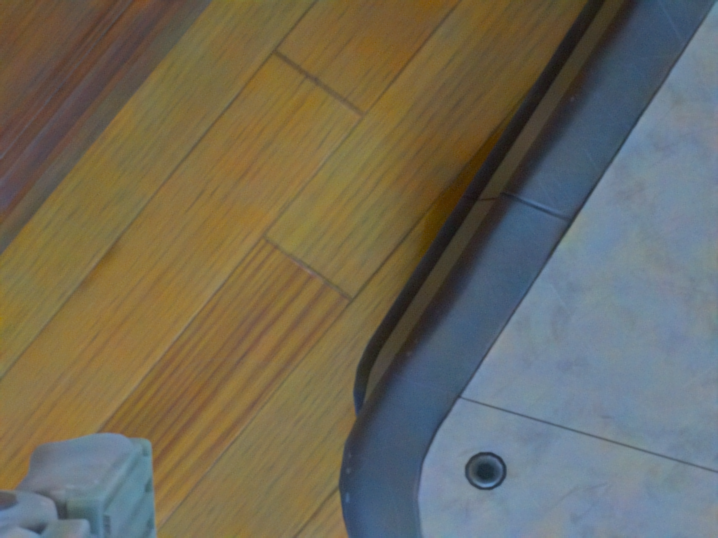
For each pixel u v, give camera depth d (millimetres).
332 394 612
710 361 347
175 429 614
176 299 612
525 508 349
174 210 610
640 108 346
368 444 350
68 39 462
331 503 614
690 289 346
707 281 346
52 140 504
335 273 610
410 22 605
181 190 610
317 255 610
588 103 346
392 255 609
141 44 504
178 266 611
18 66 437
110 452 191
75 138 513
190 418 613
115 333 613
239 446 614
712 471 348
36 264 612
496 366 348
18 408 615
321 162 608
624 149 345
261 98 608
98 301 612
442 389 349
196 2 522
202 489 615
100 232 611
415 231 609
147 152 609
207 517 615
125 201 610
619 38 346
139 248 611
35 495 172
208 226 610
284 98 607
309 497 614
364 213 609
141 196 610
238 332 612
